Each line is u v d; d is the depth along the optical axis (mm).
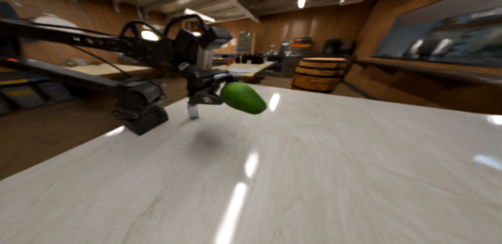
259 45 3983
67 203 175
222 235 143
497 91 792
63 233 146
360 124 354
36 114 1555
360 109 444
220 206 170
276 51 3538
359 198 178
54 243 139
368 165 228
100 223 155
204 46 177
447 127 336
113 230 148
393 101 1485
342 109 445
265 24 3604
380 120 373
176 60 239
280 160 241
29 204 175
